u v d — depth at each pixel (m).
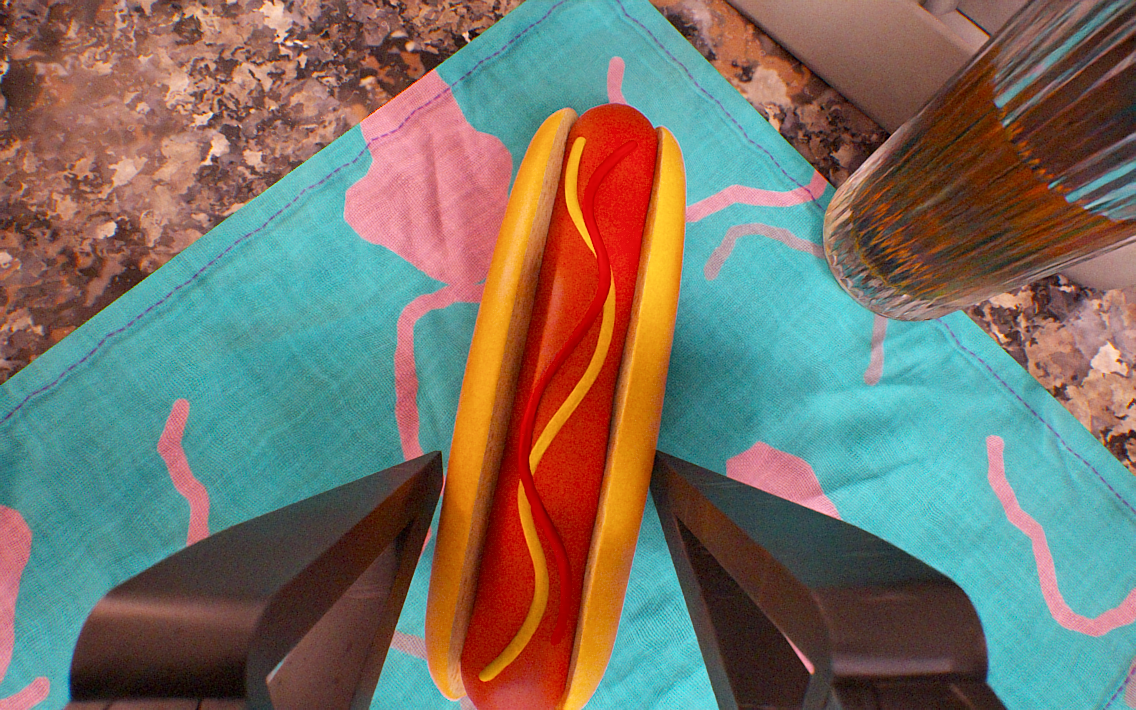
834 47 0.168
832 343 0.167
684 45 0.182
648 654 0.149
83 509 0.148
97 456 0.151
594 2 0.183
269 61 0.175
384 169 0.169
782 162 0.176
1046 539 0.159
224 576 0.073
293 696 0.095
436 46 0.179
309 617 0.078
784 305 0.168
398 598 0.115
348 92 0.174
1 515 0.147
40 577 0.144
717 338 0.165
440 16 0.181
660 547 0.154
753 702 0.096
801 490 0.158
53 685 0.140
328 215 0.166
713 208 0.172
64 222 0.163
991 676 0.151
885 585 0.073
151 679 0.064
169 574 0.073
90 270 0.160
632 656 0.148
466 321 0.162
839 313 0.168
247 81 0.173
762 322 0.167
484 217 0.168
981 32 0.185
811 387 0.164
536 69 0.178
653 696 0.147
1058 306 0.174
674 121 0.177
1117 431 0.167
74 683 0.064
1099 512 0.162
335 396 0.157
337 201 0.167
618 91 0.178
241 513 0.150
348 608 0.107
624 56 0.180
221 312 0.159
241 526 0.089
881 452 0.161
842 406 0.163
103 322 0.157
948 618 0.069
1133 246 0.151
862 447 0.161
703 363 0.164
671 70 0.180
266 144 0.170
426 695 0.144
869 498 0.158
